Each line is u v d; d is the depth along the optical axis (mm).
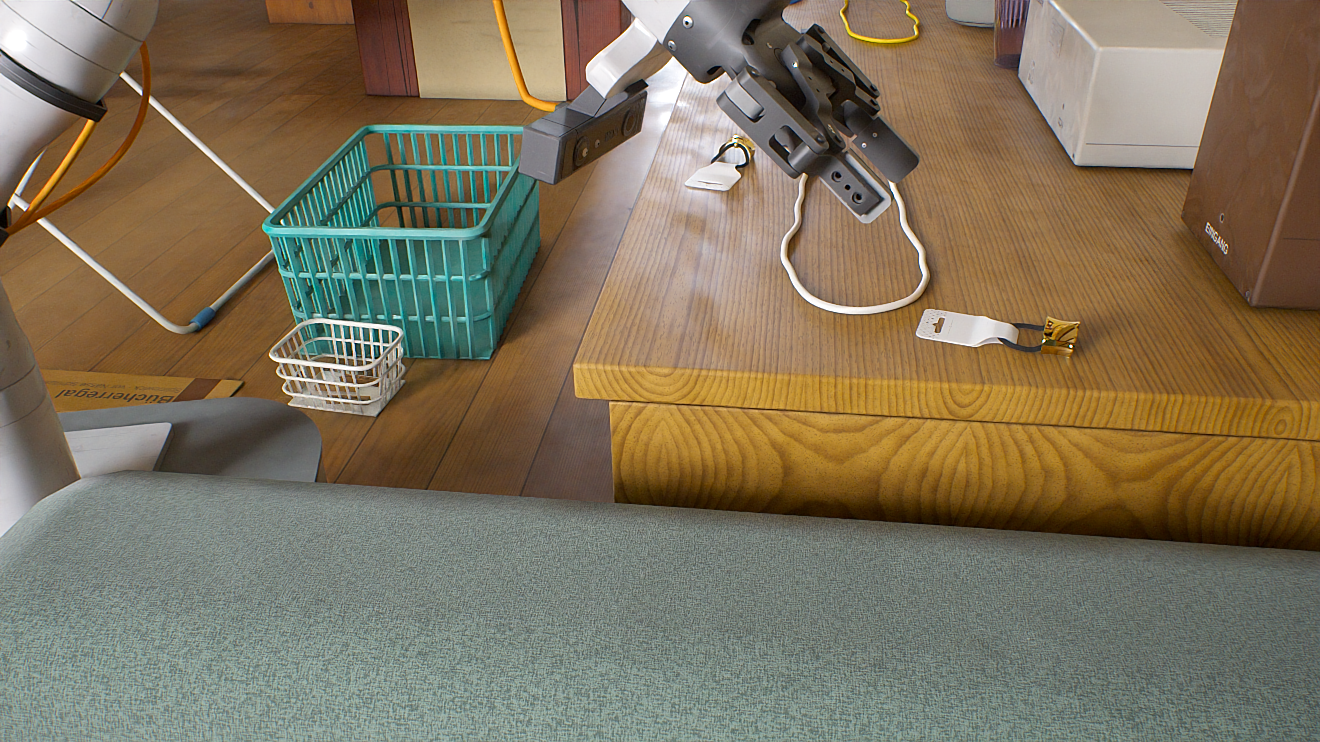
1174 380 552
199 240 2284
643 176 2593
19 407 833
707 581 452
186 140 2892
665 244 716
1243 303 628
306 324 1731
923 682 407
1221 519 575
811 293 647
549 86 3157
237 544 478
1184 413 544
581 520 492
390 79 3210
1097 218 745
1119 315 617
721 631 426
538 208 2182
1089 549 473
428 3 3074
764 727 400
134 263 2183
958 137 905
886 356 579
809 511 608
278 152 2792
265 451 1053
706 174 832
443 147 2177
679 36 560
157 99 3250
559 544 474
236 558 469
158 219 2393
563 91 3159
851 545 471
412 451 1575
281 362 1626
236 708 423
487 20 3077
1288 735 385
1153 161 819
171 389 1730
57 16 734
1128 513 580
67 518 496
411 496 517
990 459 574
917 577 452
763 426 582
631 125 675
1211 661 408
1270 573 452
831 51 620
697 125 945
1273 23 603
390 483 1506
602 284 2065
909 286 654
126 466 1017
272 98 3242
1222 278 658
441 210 2416
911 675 409
